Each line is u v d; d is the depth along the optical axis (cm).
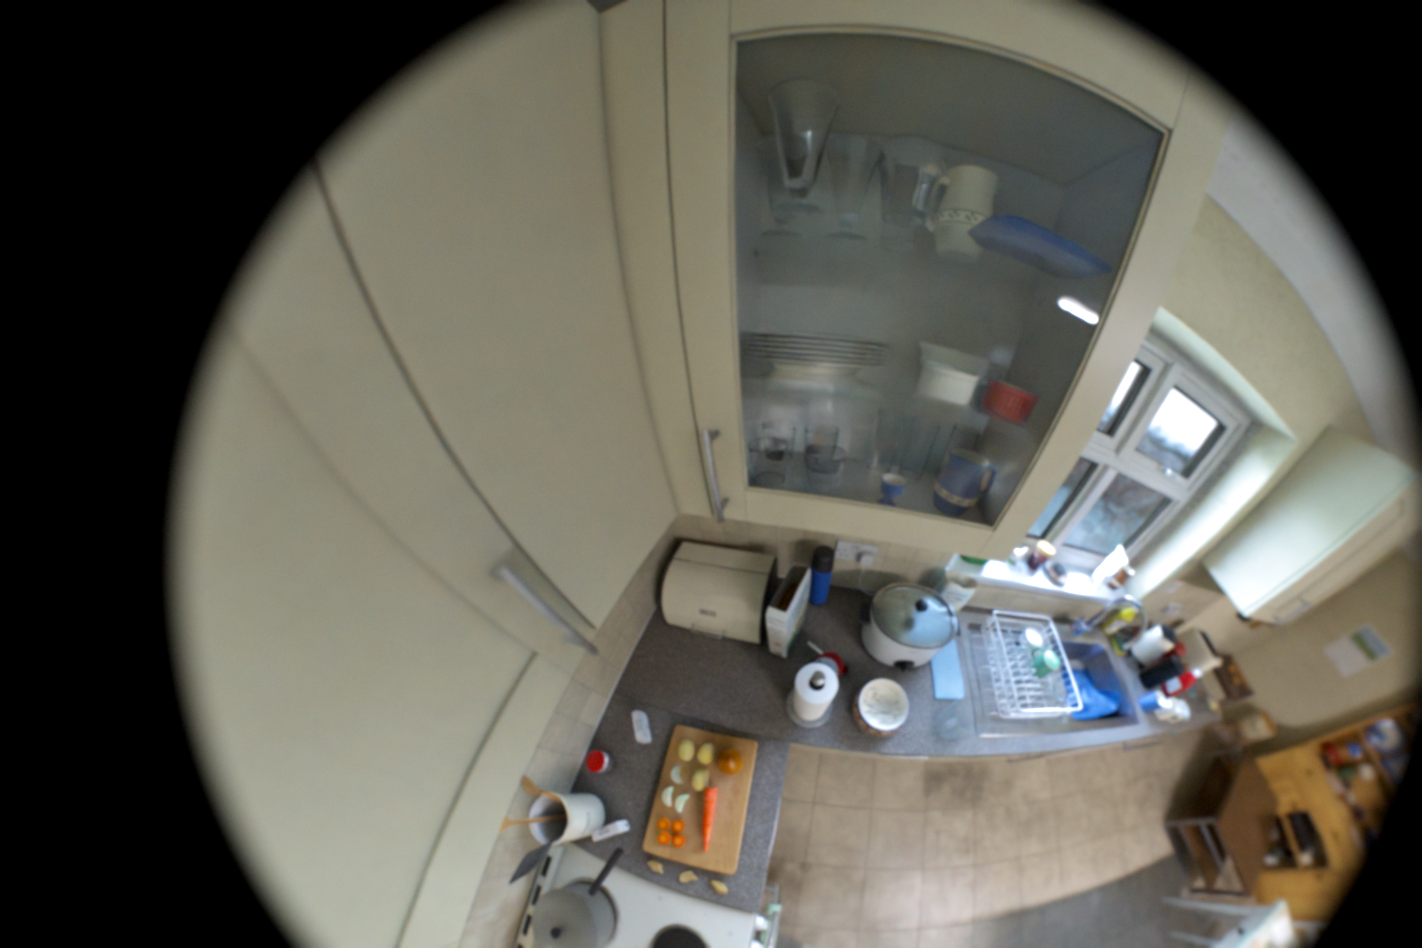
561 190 9.4
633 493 36.6
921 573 96.8
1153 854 63.7
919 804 117.4
